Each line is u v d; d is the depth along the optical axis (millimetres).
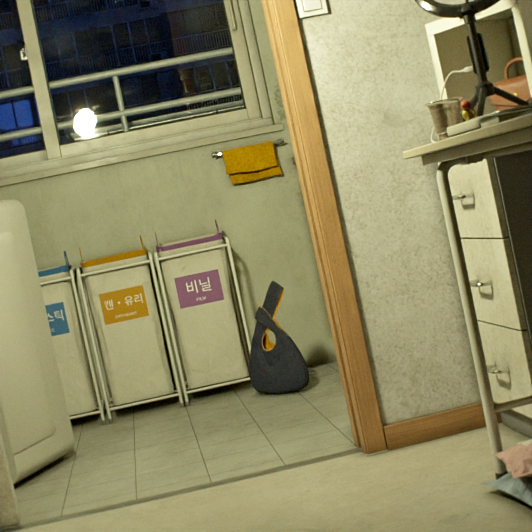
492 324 2654
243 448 3204
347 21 2828
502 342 2596
